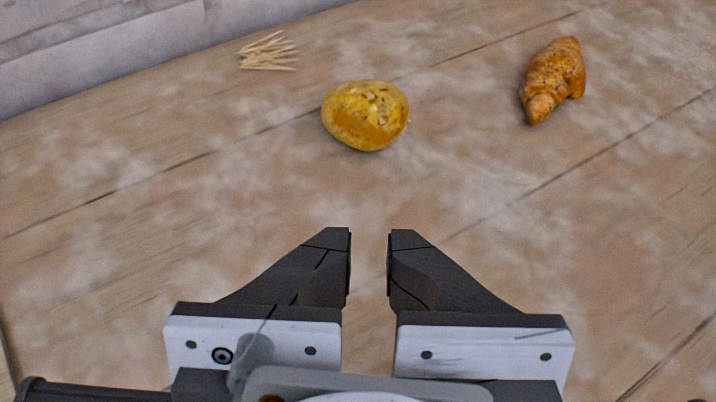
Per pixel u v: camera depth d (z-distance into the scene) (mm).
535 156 543
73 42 558
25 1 503
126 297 426
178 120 560
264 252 459
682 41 698
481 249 468
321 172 519
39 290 427
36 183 500
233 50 641
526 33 687
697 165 544
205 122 559
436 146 547
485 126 569
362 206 494
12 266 440
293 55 638
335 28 677
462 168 529
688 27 723
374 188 509
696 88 631
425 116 576
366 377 119
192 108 573
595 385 391
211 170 517
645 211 501
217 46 646
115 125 553
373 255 461
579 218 493
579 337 416
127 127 552
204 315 136
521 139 558
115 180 505
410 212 492
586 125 577
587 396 386
